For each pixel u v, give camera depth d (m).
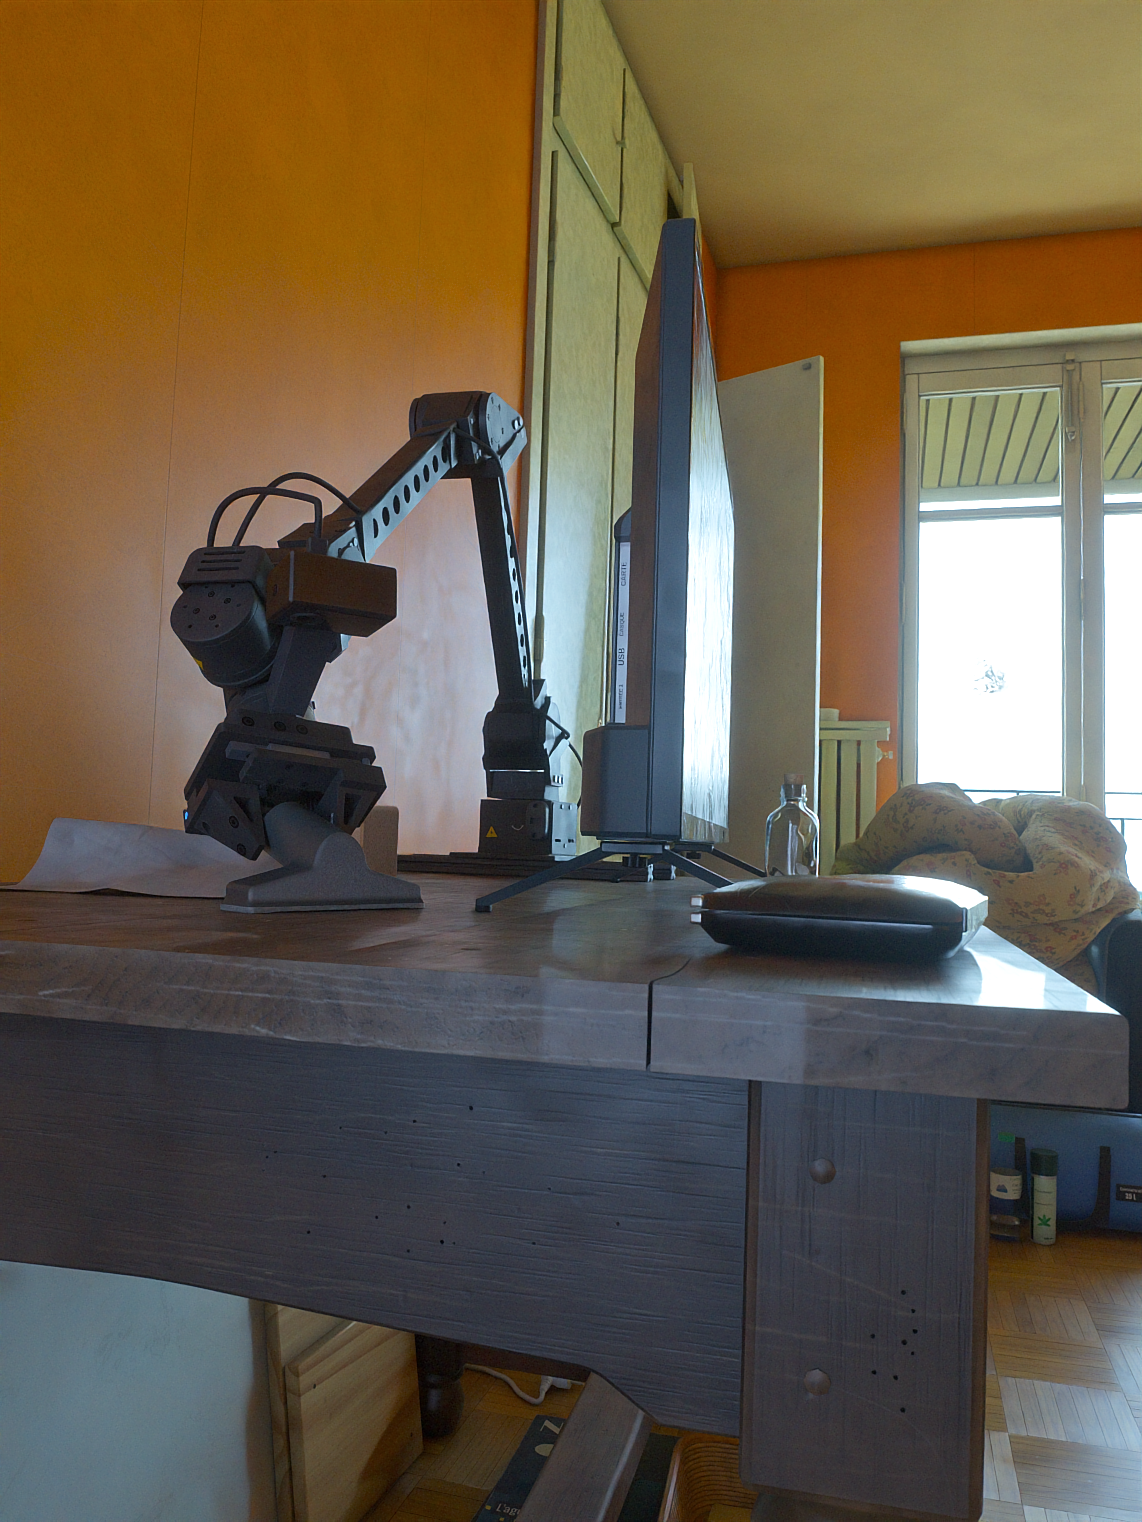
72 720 1.054
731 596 1.246
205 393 1.235
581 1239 0.407
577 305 2.349
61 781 1.042
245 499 1.307
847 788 3.382
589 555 2.435
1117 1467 1.446
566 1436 1.212
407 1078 0.429
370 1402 1.340
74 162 1.045
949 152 3.099
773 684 3.158
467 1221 0.419
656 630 0.647
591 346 2.438
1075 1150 2.373
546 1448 1.437
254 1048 0.447
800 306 3.705
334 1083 0.437
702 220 3.498
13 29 0.972
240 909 0.613
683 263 0.661
